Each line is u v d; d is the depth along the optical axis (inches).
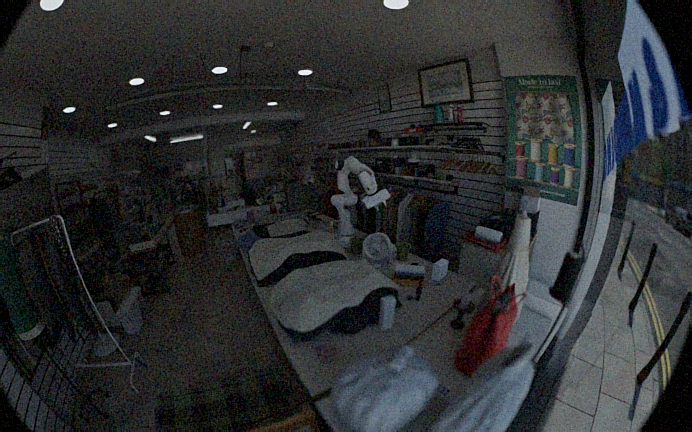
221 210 127.01
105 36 21.36
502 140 64.95
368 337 33.80
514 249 28.66
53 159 46.84
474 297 41.35
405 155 112.57
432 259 99.26
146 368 45.25
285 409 29.00
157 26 31.92
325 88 116.04
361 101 132.89
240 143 327.83
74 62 19.82
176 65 60.85
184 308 83.01
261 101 150.22
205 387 30.82
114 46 28.32
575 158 37.69
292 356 30.15
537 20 24.94
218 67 75.32
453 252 96.44
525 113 50.20
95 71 32.79
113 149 136.13
